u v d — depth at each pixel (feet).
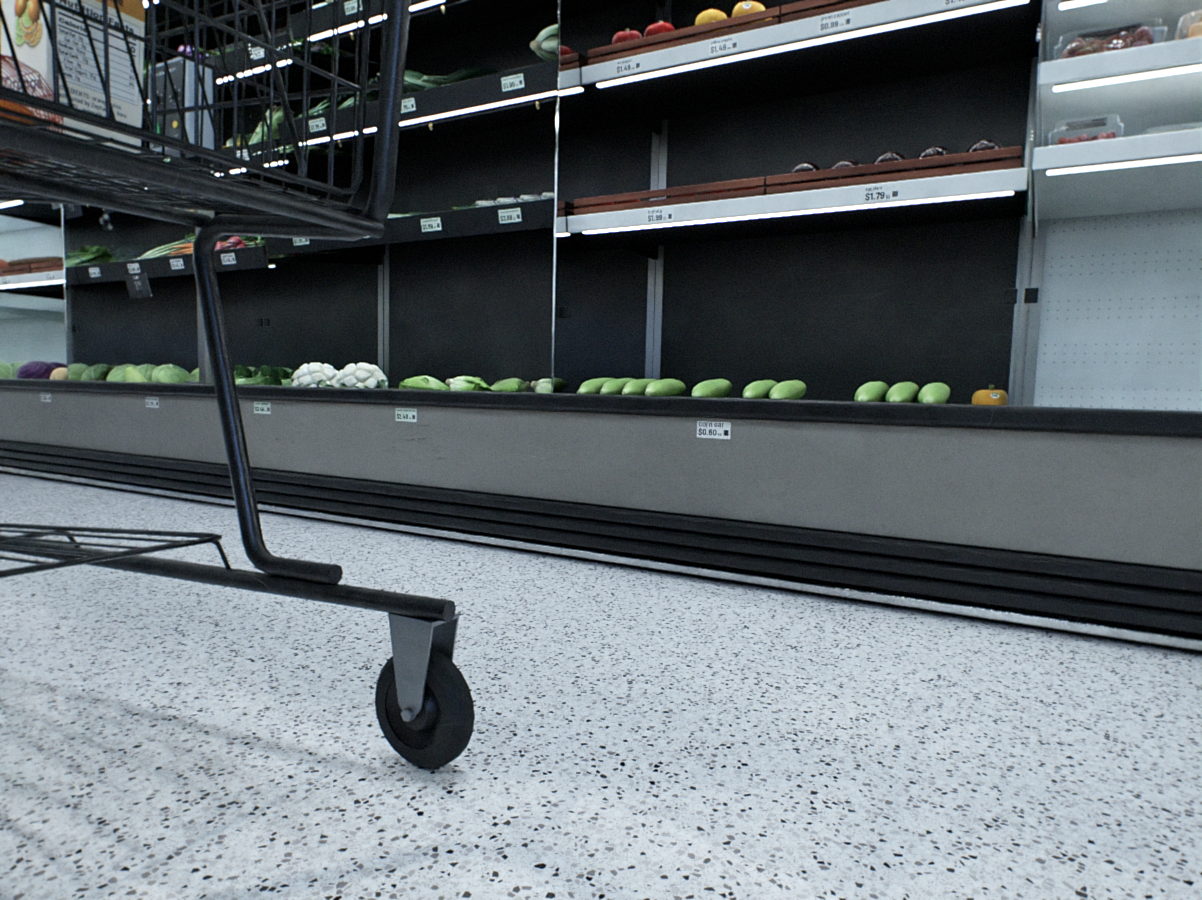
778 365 7.669
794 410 4.870
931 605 4.566
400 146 9.939
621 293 7.638
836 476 4.851
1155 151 4.630
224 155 2.011
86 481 9.160
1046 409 4.194
